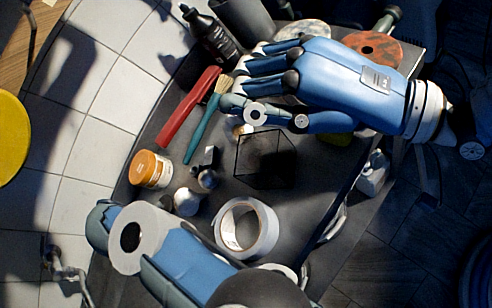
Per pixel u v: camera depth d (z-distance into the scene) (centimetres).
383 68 22.4
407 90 22.7
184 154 51.7
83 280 46.4
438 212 102.9
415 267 107.9
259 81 23.3
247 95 25.0
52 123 30.8
